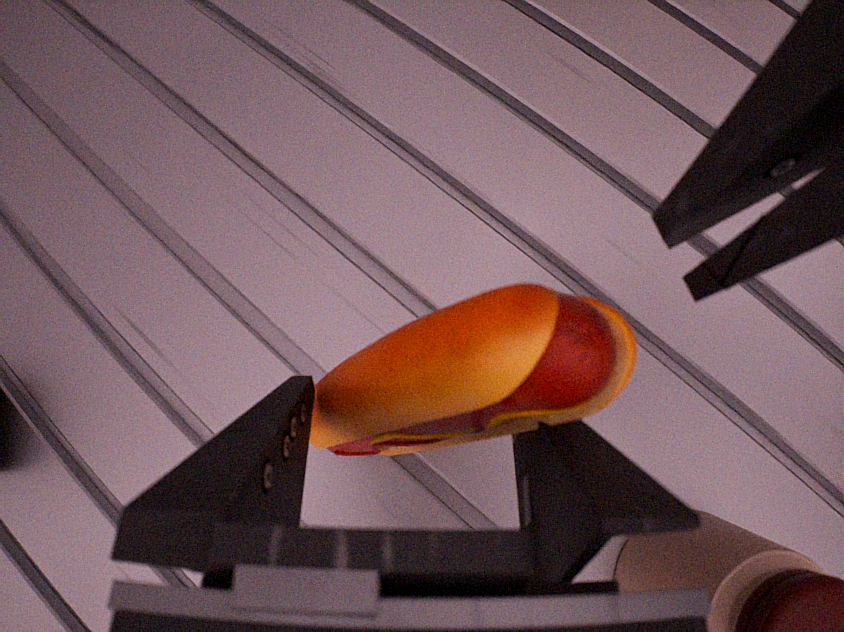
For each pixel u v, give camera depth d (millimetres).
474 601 90
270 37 319
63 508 260
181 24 327
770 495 242
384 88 306
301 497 174
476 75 310
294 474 163
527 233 282
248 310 292
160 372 274
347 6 322
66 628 246
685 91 296
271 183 309
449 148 294
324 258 283
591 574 240
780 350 258
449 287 276
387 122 300
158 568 254
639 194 290
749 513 241
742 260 109
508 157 291
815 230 93
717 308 266
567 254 277
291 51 316
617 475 117
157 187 300
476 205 299
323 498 255
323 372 282
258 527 93
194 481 111
